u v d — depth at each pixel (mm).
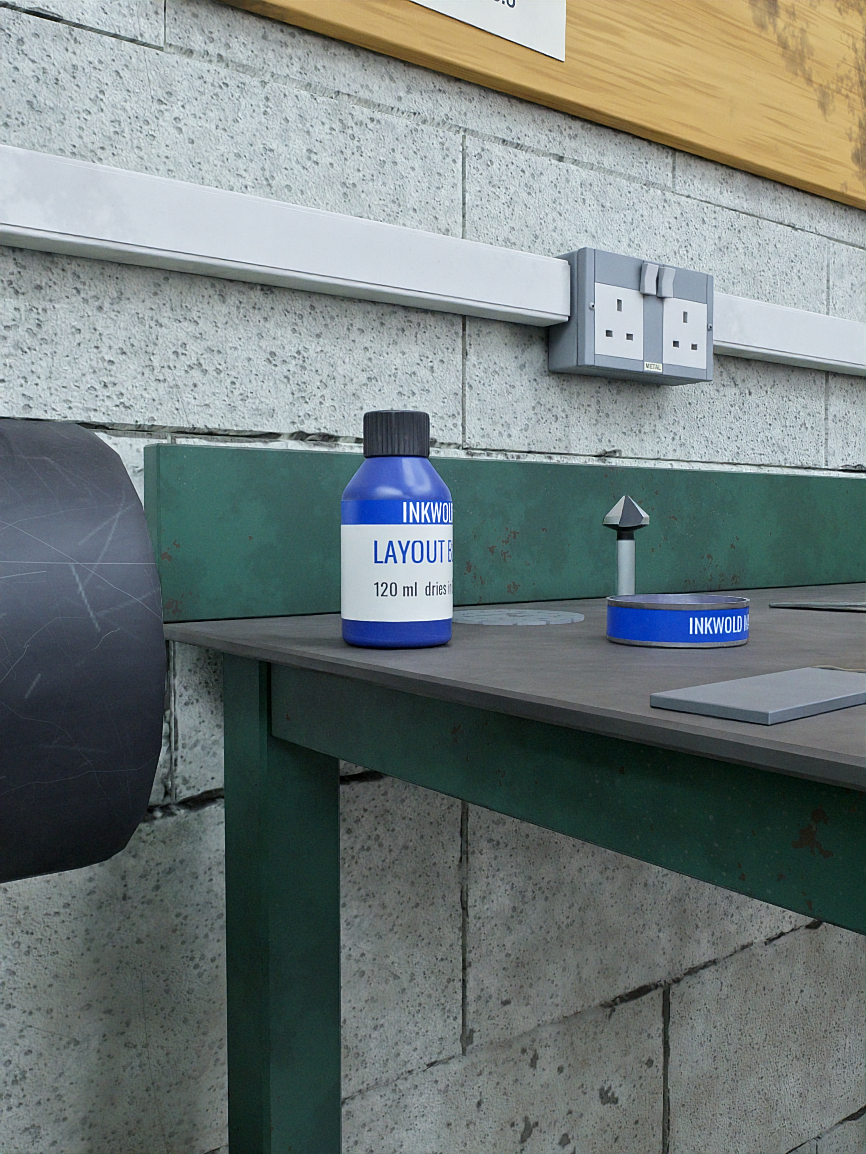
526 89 752
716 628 455
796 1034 1022
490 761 409
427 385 732
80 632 311
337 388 688
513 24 738
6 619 299
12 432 345
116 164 596
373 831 716
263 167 651
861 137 1003
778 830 304
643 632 461
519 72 744
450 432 745
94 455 346
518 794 396
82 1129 602
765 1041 992
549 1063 824
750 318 894
